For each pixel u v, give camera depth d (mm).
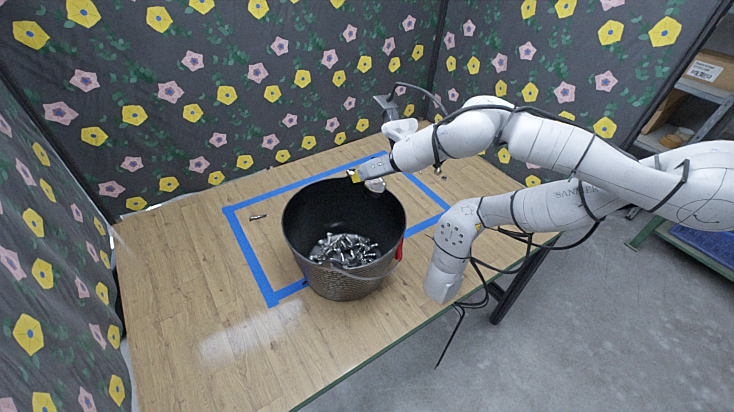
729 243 1946
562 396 1514
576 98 1057
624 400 1511
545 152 486
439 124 553
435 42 1428
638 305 1861
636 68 902
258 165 1334
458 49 1372
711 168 410
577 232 2243
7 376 433
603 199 538
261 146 1292
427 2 1302
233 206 1205
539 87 1142
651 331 1753
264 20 1023
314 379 799
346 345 859
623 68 928
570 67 1035
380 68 1369
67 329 617
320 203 1020
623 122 973
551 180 1237
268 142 1302
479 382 1546
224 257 1044
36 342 525
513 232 723
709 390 1554
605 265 2053
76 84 865
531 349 1664
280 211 1195
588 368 1607
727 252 1896
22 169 704
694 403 1512
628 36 892
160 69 945
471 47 1319
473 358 1623
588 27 956
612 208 546
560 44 1037
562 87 1077
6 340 467
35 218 686
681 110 2236
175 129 1068
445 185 1329
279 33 1067
